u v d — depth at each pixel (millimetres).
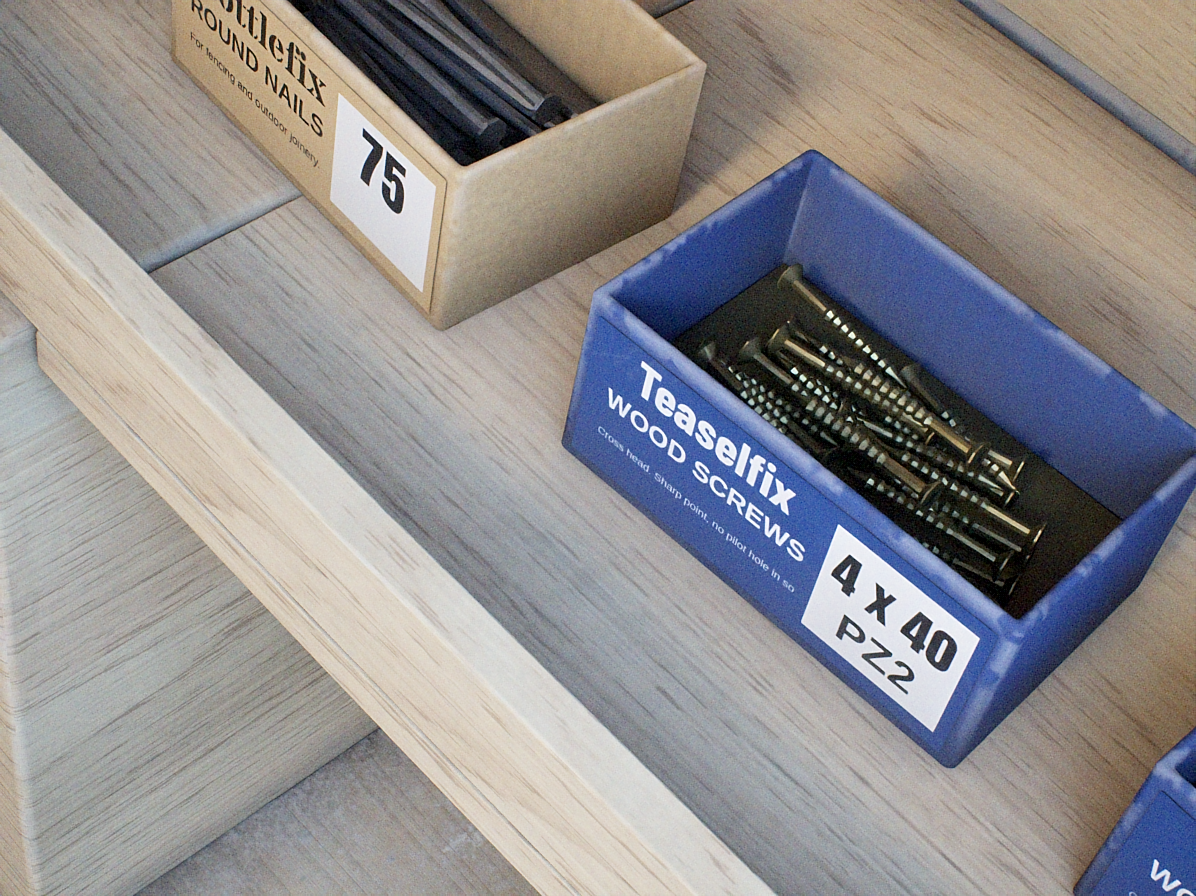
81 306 454
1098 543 468
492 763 411
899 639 432
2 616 553
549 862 415
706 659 452
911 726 444
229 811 730
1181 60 572
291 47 493
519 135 513
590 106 534
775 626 461
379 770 769
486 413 486
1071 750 452
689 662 451
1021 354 471
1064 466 479
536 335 504
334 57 481
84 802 649
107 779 651
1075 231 559
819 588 442
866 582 430
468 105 499
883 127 574
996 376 480
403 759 773
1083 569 419
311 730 736
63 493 535
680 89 498
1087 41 592
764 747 440
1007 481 467
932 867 428
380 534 416
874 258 488
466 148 510
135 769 660
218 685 664
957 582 412
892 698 443
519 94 516
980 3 631
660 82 493
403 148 474
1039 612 410
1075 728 456
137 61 544
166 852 715
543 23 539
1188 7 562
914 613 424
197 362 436
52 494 532
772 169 555
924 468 460
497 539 464
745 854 423
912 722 443
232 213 515
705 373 436
